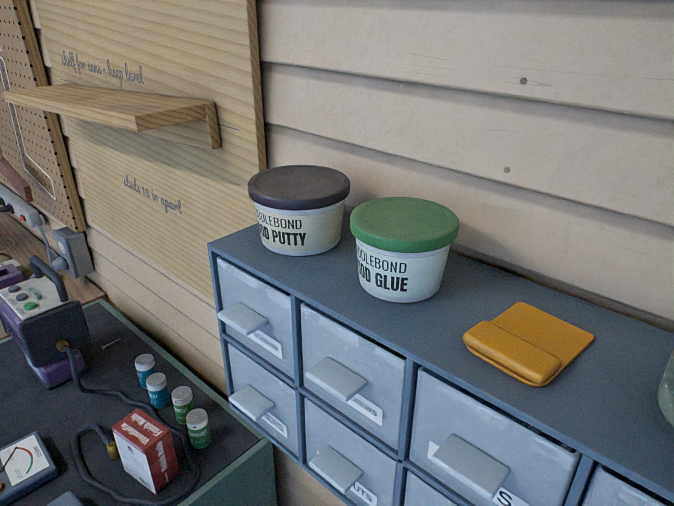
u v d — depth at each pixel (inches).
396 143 18.53
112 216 38.69
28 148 45.86
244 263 17.47
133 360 38.66
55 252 53.49
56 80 36.64
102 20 28.81
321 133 20.96
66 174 42.72
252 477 31.73
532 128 15.08
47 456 29.77
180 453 31.01
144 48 26.79
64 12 31.78
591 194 14.42
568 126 14.38
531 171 15.42
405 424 14.49
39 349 32.79
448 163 17.28
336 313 14.86
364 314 14.78
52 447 31.37
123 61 28.84
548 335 13.74
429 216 15.38
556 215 15.55
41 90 31.84
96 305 45.25
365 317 14.64
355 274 16.82
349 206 21.35
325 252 18.19
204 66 23.71
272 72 22.04
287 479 35.99
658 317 14.62
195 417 30.60
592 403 11.66
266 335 18.40
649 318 14.78
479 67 15.38
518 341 12.94
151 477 27.77
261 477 32.51
